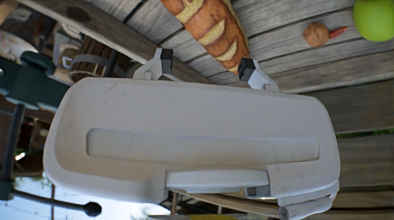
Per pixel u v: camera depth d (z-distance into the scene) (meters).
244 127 0.086
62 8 0.152
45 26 0.766
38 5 0.127
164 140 0.079
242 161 0.078
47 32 0.810
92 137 0.073
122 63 0.566
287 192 0.069
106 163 0.064
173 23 0.238
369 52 0.206
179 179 0.061
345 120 0.278
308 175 0.074
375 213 0.170
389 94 0.214
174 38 0.275
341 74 0.246
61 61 0.791
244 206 0.364
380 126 0.219
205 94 0.094
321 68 0.277
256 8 0.192
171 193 5.177
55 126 0.065
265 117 0.092
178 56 0.331
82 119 0.074
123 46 0.233
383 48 0.182
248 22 0.221
